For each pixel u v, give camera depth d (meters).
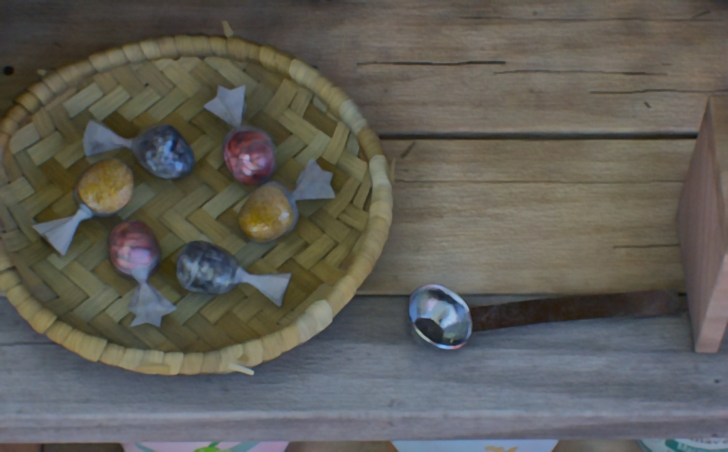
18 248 1.020
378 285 1.025
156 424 0.986
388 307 1.018
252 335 1.002
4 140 1.029
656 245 1.043
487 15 1.125
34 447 1.313
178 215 1.041
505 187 1.061
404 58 1.107
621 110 1.091
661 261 1.038
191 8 1.122
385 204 1.013
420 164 1.067
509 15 1.126
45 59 1.099
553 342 1.009
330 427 0.992
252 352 0.964
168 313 1.009
